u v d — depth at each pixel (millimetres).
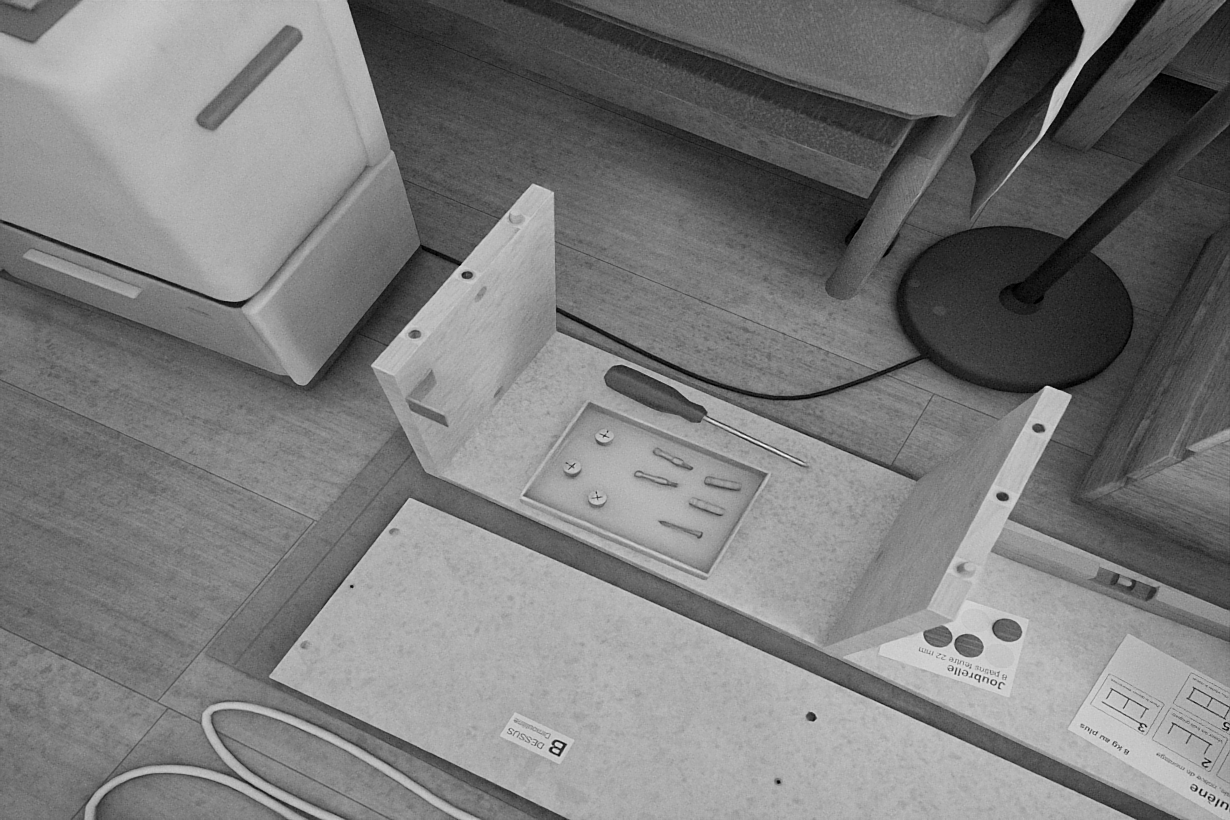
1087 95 1035
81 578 861
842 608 856
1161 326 1007
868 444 944
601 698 816
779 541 879
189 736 811
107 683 826
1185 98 1140
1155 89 1144
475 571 856
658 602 867
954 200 1069
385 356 658
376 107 747
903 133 730
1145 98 1138
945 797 797
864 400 963
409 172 1056
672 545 870
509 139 1080
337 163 736
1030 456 647
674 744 804
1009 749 829
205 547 876
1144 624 863
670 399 905
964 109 750
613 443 909
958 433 953
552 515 874
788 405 958
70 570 863
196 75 555
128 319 912
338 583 863
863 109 736
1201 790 808
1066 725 824
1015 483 638
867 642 749
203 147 590
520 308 814
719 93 754
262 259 711
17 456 904
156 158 562
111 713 816
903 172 750
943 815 791
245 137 621
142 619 848
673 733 807
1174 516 868
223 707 815
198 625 847
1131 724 826
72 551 870
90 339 957
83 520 882
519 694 815
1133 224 1064
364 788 799
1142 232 1060
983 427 956
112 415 925
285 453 915
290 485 903
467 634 833
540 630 837
